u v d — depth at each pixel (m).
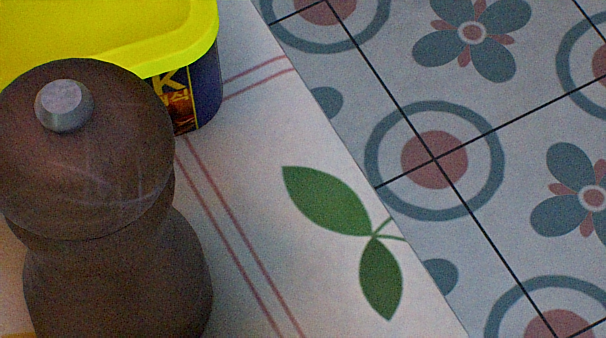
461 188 1.356
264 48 0.528
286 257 0.489
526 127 1.385
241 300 0.482
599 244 1.325
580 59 1.419
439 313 0.478
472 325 1.291
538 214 1.341
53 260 0.406
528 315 1.294
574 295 1.302
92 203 0.381
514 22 1.441
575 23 1.438
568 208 1.343
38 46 0.471
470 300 1.302
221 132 0.512
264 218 0.496
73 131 0.382
